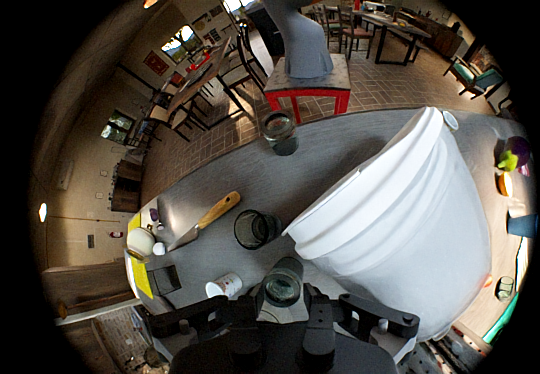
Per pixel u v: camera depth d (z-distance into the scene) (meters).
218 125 1.617
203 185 0.264
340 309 0.063
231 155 0.250
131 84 1.567
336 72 0.343
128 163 2.011
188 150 1.775
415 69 0.760
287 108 1.300
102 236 1.242
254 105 1.464
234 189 0.234
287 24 0.171
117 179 1.692
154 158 2.402
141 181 2.620
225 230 0.229
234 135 1.468
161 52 1.309
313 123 0.206
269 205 0.209
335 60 0.353
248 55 1.112
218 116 1.667
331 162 0.189
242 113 1.503
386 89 0.951
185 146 1.839
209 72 0.770
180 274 0.262
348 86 0.322
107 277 0.564
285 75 0.411
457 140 0.100
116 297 0.488
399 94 0.890
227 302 0.069
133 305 0.704
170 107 0.917
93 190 1.114
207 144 1.617
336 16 1.238
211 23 1.186
